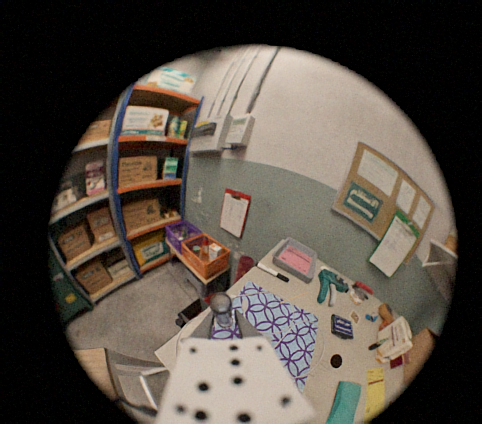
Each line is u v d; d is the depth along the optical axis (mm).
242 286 345
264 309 298
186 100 374
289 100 289
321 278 447
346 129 252
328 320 301
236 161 646
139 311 703
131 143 399
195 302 697
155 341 585
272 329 253
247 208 733
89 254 344
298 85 193
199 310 850
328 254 583
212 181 815
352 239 477
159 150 770
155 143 613
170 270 1229
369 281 472
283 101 307
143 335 565
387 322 265
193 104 464
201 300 730
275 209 657
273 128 437
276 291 362
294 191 557
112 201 430
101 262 505
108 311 490
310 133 364
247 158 603
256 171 615
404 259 281
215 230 1006
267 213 694
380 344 167
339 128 269
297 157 466
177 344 163
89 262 388
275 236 727
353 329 273
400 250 291
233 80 273
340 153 341
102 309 451
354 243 477
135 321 612
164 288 1019
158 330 672
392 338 144
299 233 636
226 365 51
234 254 989
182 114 586
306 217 580
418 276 226
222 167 717
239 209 767
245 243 879
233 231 871
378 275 428
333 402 80
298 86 198
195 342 68
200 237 1126
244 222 791
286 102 305
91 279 392
